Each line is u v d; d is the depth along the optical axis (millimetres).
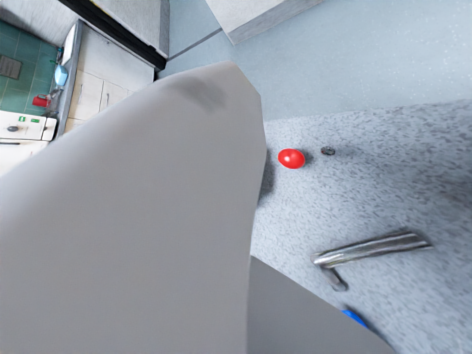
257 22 1163
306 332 61
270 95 1111
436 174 169
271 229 226
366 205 184
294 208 215
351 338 61
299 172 218
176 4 2088
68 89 1220
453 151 168
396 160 180
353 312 184
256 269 82
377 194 182
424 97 775
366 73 872
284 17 1132
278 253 219
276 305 68
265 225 231
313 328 62
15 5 1363
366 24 919
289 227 216
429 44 804
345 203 192
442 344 163
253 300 70
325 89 943
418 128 177
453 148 168
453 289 161
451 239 163
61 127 1158
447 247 163
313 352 57
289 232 215
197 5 1811
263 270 81
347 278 187
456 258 162
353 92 880
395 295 173
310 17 1073
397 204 176
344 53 935
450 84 756
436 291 164
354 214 188
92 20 1374
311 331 61
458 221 162
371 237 181
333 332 62
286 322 63
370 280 180
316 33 1032
